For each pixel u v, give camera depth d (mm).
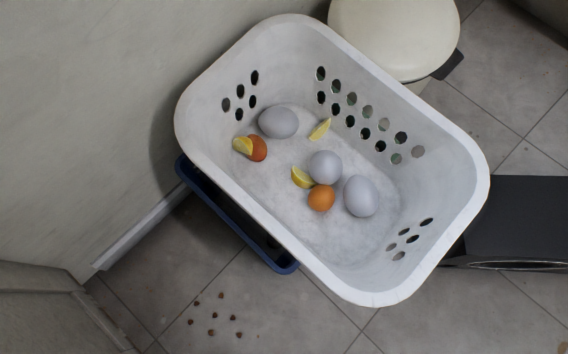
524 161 1117
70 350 609
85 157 631
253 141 769
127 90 593
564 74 1198
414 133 678
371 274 652
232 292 988
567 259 771
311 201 742
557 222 791
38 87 476
